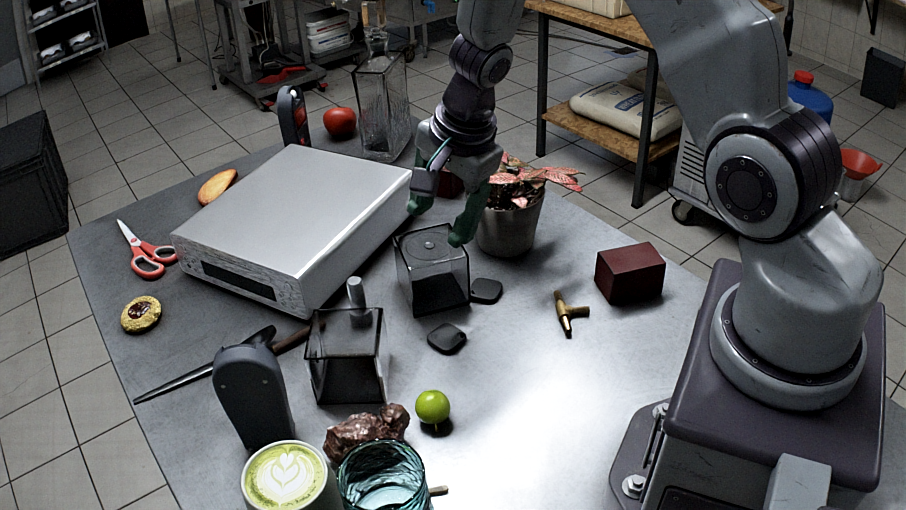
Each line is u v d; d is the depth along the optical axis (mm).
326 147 1201
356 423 623
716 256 2328
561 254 916
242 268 823
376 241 915
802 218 372
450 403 714
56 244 2588
